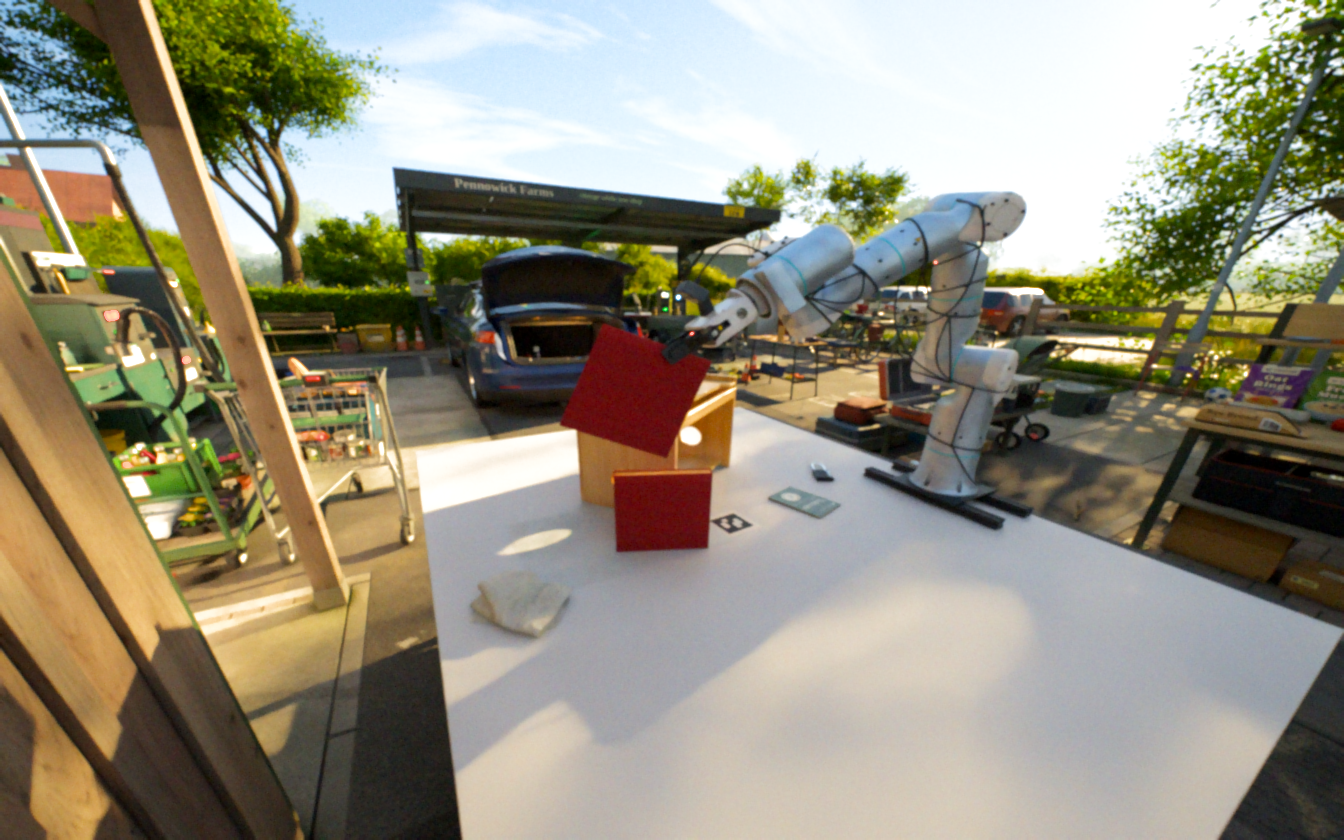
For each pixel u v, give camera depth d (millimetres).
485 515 1098
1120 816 488
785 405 5215
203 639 881
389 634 1761
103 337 2930
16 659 491
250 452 2586
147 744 656
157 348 3966
